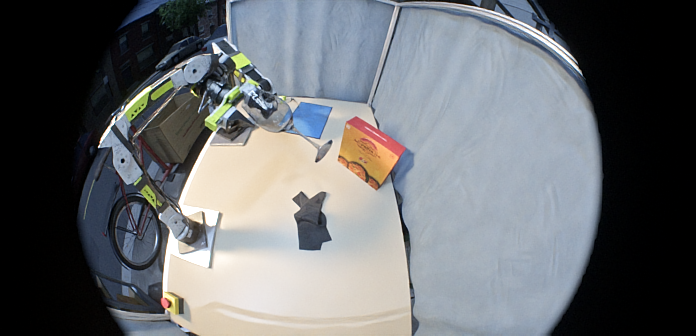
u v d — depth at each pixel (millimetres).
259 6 448
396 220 584
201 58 197
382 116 866
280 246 475
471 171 288
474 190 284
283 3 468
